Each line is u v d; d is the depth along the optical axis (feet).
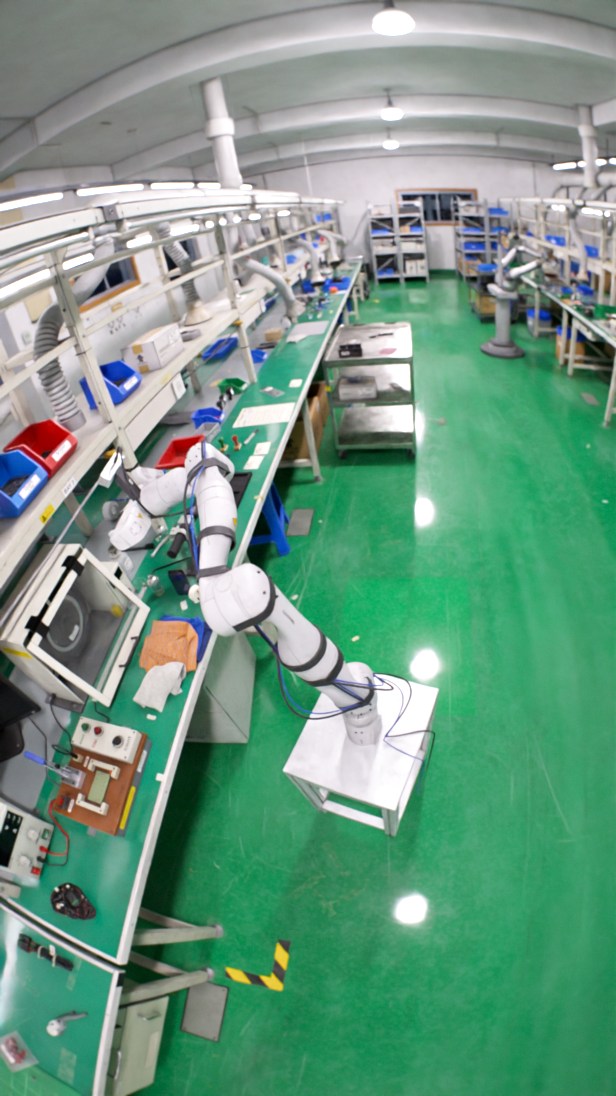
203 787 5.314
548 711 5.360
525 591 6.994
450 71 7.368
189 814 5.009
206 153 16.856
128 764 2.944
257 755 5.630
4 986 1.340
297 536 8.884
